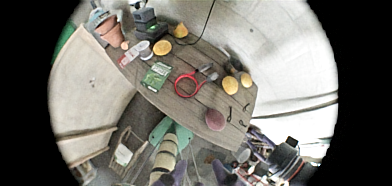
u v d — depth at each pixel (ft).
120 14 0.588
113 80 1.401
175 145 1.628
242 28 0.563
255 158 2.840
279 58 0.486
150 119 2.839
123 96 2.159
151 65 0.758
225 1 0.373
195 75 0.842
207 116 0.641
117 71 1.403
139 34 0.695
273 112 1.216
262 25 0.372
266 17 0.270
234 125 0.807
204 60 0.924
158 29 0.685
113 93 1.596
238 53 0.906
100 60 0.742
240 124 0.828
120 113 2.343
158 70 0.755
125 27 1.636
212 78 0.788
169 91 0.739
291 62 0.367
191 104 0.757
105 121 1.508
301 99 0.423
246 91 0.977
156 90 0.705
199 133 0.703
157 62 0.774
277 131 1.573
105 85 1.176
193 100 0.771
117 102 1.939
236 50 0.887
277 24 0.237
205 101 0.796
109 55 0.632
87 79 0.572
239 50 0.854
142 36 0.729
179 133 2.450
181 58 0.859
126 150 1.548
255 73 0.959
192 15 0.726
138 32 0.659
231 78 0.813
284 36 0.264
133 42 0.771
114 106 1.839
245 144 3.485
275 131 1.679
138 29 0.659
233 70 0.827
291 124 0.846
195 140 3.032
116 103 1.901
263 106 1.373
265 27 0.365
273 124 1.517
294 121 0.722
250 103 0.947
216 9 0.515
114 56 0.655
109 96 1.461
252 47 0.680
